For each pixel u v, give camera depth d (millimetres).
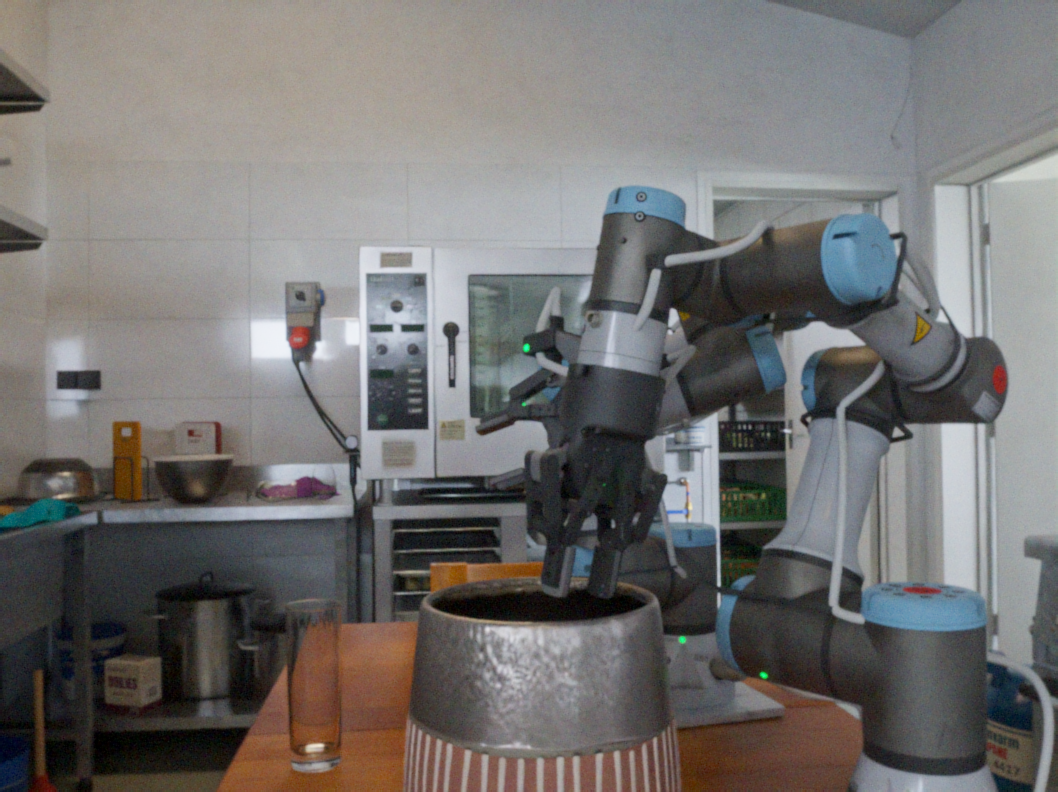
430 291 2762
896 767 660
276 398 3478
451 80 3581
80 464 3067
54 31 3420
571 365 685
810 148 3737
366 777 899
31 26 3265
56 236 3401
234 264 3471
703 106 3691
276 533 3468
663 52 3678
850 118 3759
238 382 3464
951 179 3583
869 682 680
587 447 668
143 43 3455
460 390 2766
